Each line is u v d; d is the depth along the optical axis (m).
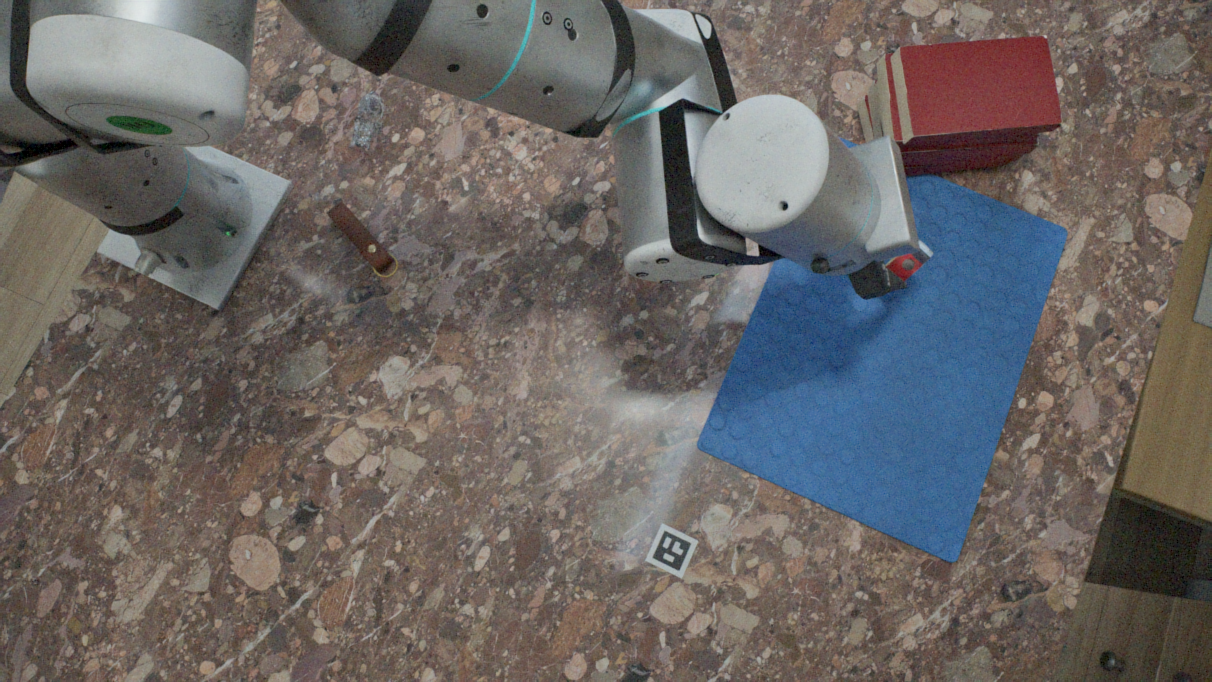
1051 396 0.919
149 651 0.879
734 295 0.958
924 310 0.943
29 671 0.877
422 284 0.972
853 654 0.860
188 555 0.903
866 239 0.610
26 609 0.893
